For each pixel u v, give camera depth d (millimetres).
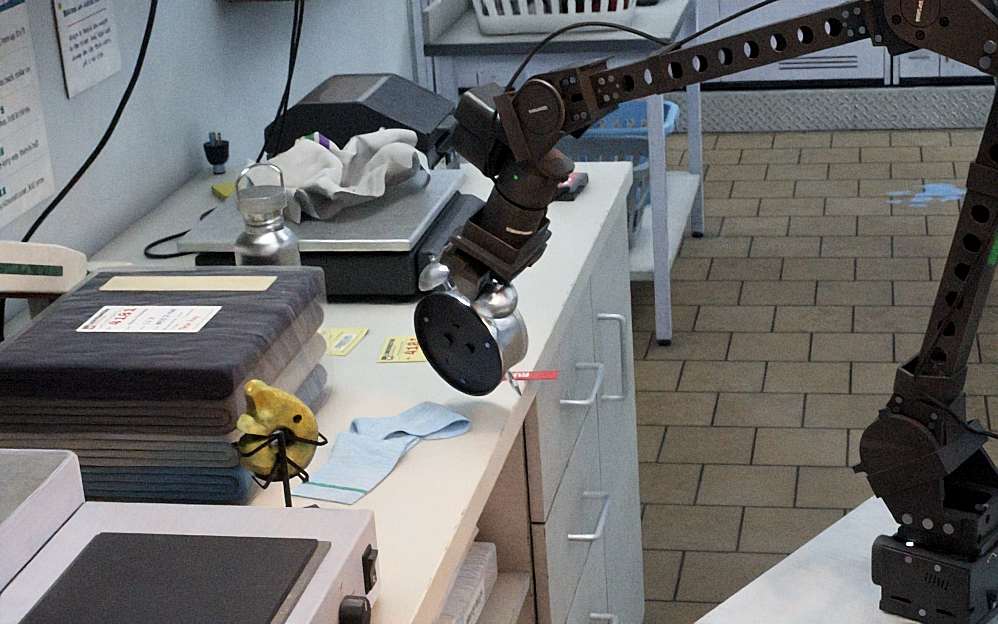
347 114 2661
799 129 6532
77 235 2548
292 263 2044
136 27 2747
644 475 3877
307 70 3568
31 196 2398
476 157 1763
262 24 3307
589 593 2536
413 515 1719
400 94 2758
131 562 1450
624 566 2885
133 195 2738
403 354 2124
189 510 1562
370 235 2274
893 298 4813
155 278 1976
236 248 2042
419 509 1730
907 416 1554
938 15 1414
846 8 1489
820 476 3814
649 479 3856
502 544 2204
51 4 2465
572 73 1658
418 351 2130
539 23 4423
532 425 2152
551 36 1665
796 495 3736
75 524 1551
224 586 1400
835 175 5963
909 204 5602
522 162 1709
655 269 4527
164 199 2857
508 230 1770
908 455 1557
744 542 3555
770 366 4416
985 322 4599
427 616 1579
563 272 2374
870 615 1608
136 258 2561
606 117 5270
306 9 3560
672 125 4990
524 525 2189
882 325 4629
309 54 3580
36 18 2421
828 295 4869
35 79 2408
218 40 3087
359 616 1434
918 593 1581
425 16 4390
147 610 1372
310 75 3587
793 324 4679
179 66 2916
